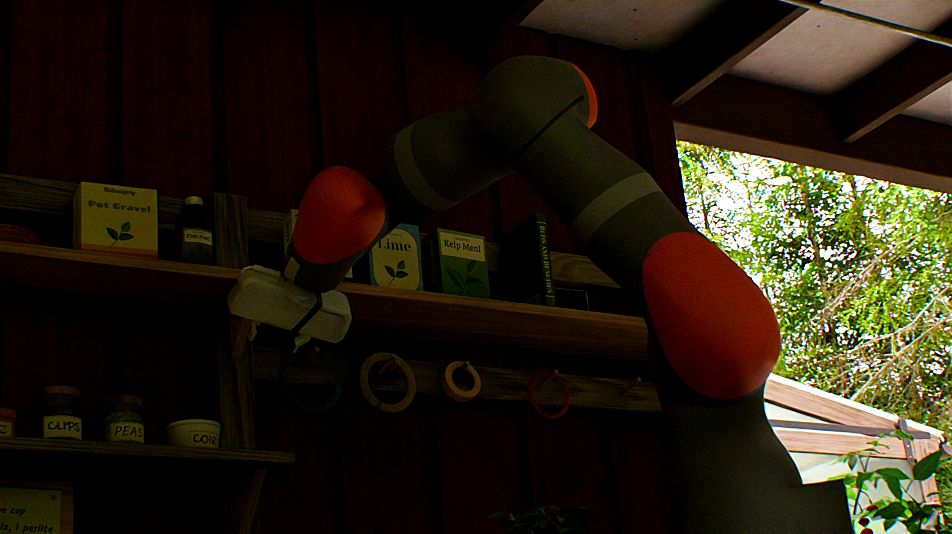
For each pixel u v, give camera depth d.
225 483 2.708
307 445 2.927
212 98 3.118
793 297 20.660
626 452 3.328
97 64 3.005
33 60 2.935
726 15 3.651
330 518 2.893
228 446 2.739
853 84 4.106
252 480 2.650
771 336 1.871
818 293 19.396
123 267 2.618
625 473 3.305
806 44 3.883
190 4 3.177
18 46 2.929
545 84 2.019
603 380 3.312
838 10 3.440
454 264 3.062
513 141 2.007
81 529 2.636
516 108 1.996
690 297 1.874
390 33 3.433
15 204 2.735
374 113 3.322
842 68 4.025
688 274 1.891
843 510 1.812
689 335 1.871
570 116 2.010
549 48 3.694
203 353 2.886
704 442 1.887
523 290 3.178
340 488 2.940
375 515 2.946
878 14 3.775
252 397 2.801
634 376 3.423
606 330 3.184
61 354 2.738
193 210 2.799
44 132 2.889
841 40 3.881
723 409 1.949
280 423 2.914
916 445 6.055
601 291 3.468
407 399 2.982
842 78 4.078
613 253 1.971
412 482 3.018
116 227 2.694
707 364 1.869
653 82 3.807
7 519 2.514
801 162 4.116
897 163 4.215
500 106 2.005
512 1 3.346
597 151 1.999
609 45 3.790
